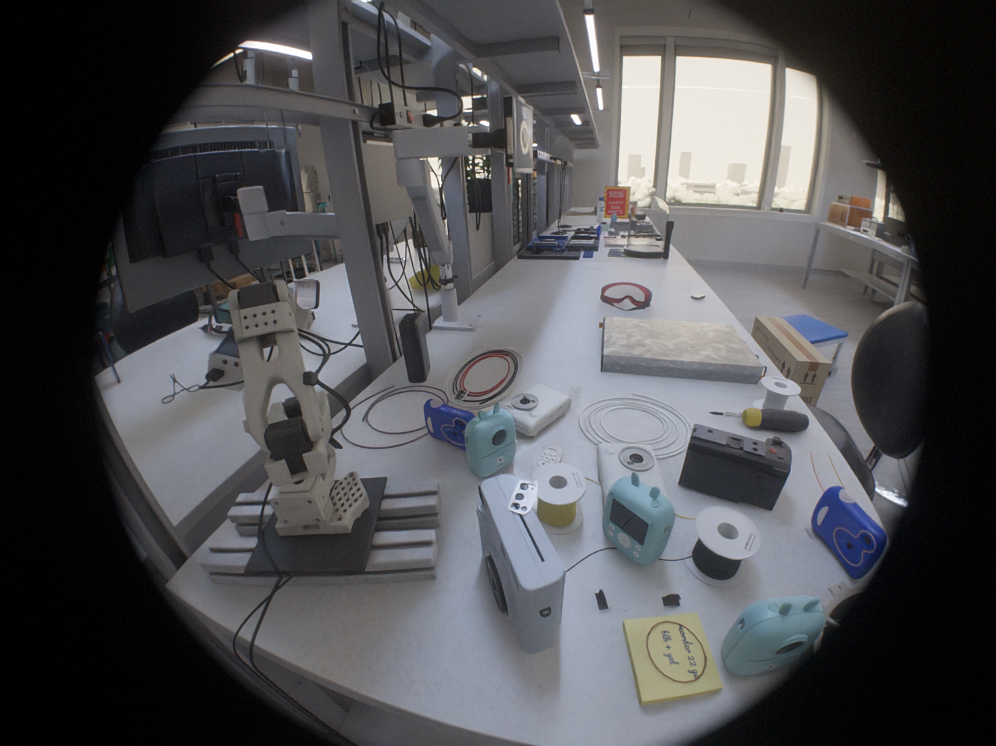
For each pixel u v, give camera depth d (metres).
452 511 0.479
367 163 0.733
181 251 0.672
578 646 0.325
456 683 0.298
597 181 5.063
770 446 0.455
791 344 1.781
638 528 0.372
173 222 0.641
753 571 0.377
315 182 5.977
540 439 0.606
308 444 0.311
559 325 1.063
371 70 1.083
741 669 0.264
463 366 0.844
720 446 0.462
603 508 0.475
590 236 2.398
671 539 0.426
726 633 0.320
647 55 4.266
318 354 0.920
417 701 0.283
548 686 0.294
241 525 0.434
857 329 3.041
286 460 0.306
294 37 0.779
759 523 0.434
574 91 1.467
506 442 0.519
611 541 0.417
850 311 3.476
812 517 0.411
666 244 1.804
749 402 0.677
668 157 4.837
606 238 2.358
